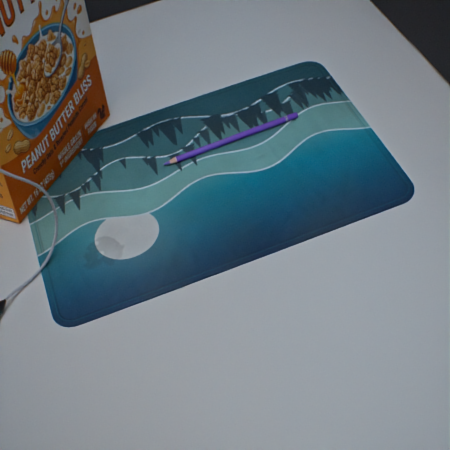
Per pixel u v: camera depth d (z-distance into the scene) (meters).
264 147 1.057
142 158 1.073
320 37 1.214
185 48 1.237
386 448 0.753
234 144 1.068
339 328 0.854
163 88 1.174
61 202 1.035
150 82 1.188
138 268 0.943
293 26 1.242
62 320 0.904
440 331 0.834
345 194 0.982
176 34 1.266
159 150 1.079
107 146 1.099
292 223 0.961
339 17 1.245
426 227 0.933
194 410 0.809
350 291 0.885
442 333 0.832
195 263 0.938
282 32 1.234
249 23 1.262
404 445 0.752
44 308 0.922
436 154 1.013
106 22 1.319
